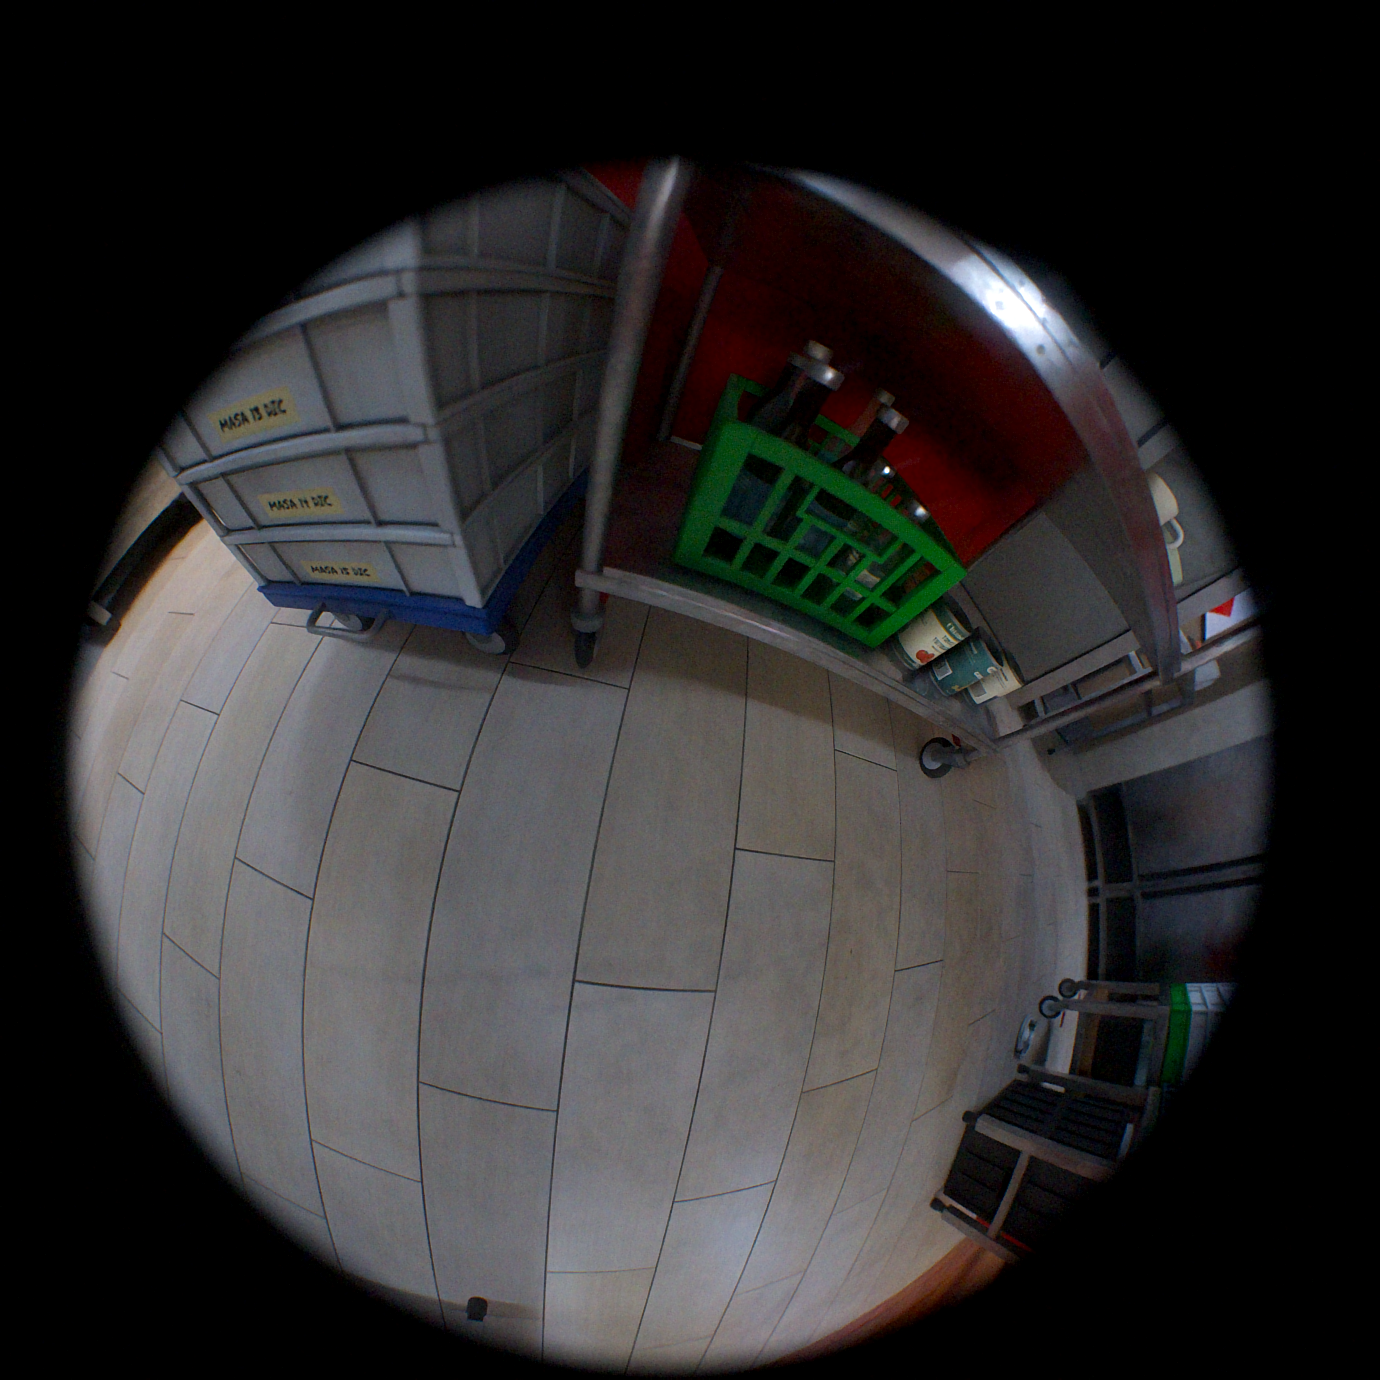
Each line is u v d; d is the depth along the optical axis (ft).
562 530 1.834
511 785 1.313
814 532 0.941
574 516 1.914
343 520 0.528
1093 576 1.361
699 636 1.831
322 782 1.029
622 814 1.413
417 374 0.242
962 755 1.693
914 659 1.263
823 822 1.692
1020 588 2.157
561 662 1.545
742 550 0.943
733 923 1.397
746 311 0.778
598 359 0.754
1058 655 2.018
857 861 1.686
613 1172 0.843
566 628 1.610
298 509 0.437
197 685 0.779
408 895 1.046
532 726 1.413
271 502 0.375
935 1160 1.116
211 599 0.878
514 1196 0.665
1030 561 1.921
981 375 0.297
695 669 1.748
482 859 1.190
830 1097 1.202
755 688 1.826
